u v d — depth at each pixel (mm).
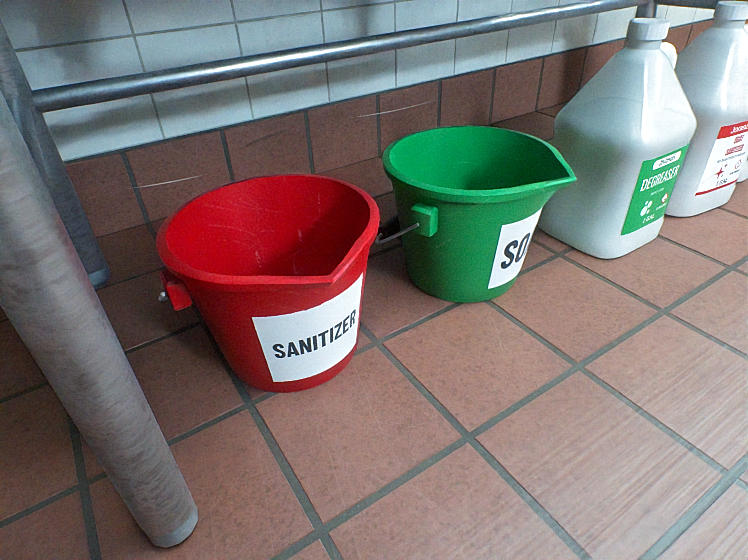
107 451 305
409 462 443
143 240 786
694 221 768
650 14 1052
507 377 521
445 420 479
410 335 580
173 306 450
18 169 212
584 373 524
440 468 437
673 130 605
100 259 663
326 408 497
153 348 579
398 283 665
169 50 731
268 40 802
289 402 505
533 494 415
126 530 403
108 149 749
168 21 712
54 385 272
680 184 751
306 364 486
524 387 509
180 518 369
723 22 679
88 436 297
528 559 373
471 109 1114
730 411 475
